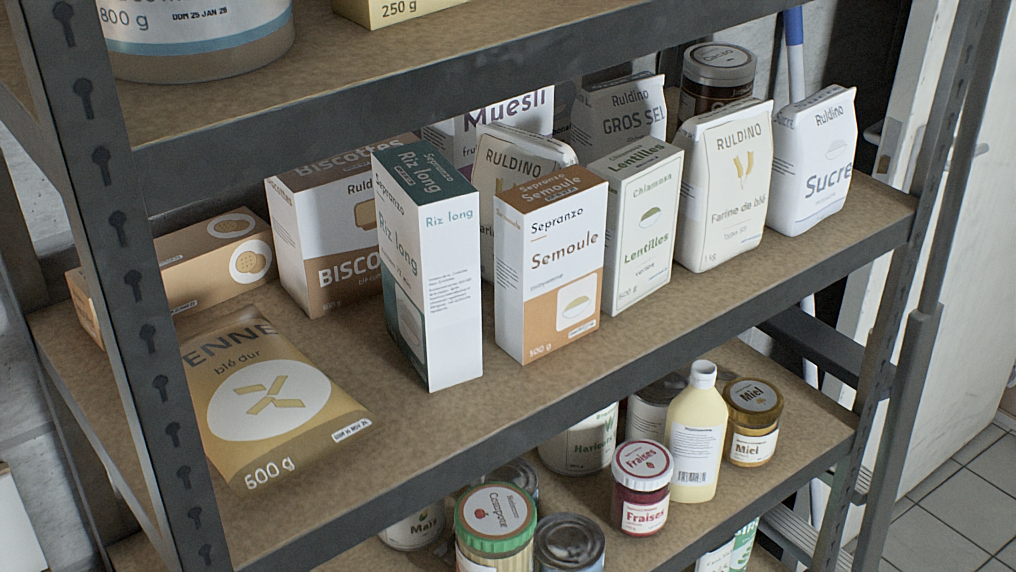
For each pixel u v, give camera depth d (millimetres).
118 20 576
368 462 816
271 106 573
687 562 1200
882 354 1265
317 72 612
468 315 858
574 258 889
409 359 914
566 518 1166
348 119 606
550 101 1057
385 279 912
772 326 1474
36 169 932
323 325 966
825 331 1491
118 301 563
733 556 1508
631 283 974
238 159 572
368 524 796
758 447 1253
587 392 900
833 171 1073
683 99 1208
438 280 822
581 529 1153
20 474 1073
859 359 1429
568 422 904
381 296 1005
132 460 818
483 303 995
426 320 840
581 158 1143
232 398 804
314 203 910
